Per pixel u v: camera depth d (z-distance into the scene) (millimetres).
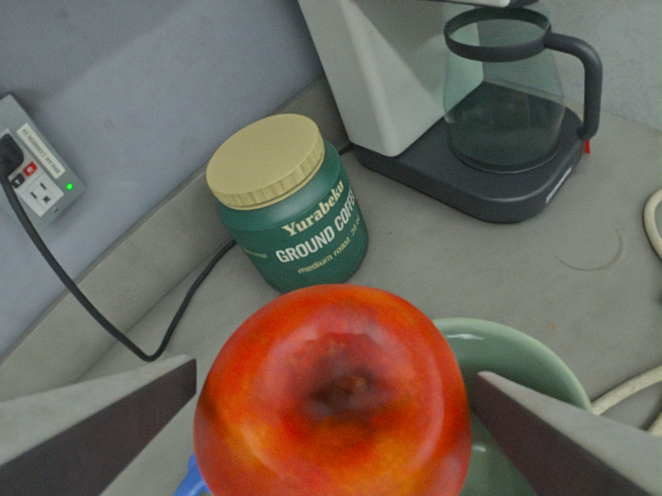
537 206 394
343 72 414
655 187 383
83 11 313
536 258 384
